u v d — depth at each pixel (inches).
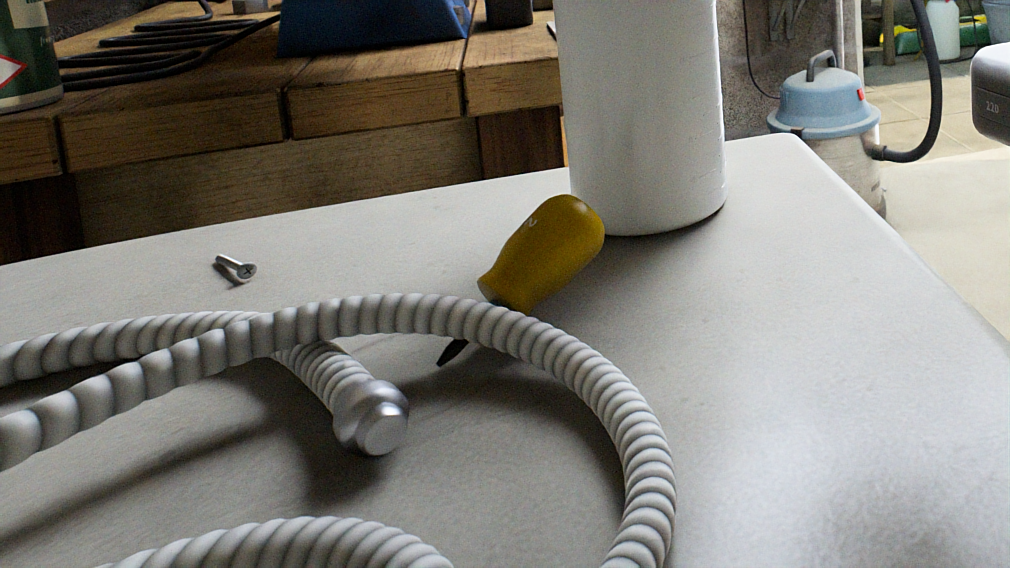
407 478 12.05
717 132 19.73
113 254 19.95
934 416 12.64
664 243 18.57
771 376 13.75
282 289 17.61
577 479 11.78
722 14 102.59
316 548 10.32
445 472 12.10
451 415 13.29
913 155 94.15
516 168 32.78
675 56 18.52
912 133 132.09
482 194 21.90
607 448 12.34
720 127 19.93
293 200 33.28
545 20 38.22
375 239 19.64
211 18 42.87
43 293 18.55
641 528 9.95
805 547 10.45
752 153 23.74
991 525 10.65
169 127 27.80
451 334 14.30
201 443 13.28
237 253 19.41
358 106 29.36
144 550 11.58
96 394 12.68
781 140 24.67
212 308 17.11
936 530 10.61
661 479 10.82
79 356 15.41
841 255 17.61
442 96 30.14
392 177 34.26
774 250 17.97
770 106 106.11
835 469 11.68
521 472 11.98
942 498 11.10
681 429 12.64
